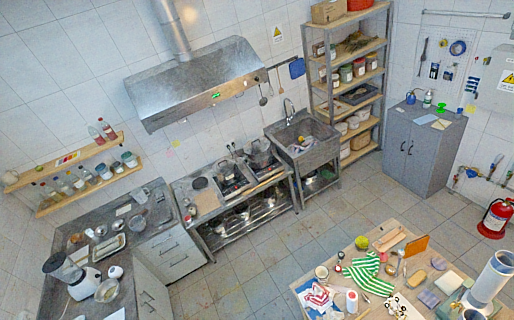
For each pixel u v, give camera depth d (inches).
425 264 62.44
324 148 105.06
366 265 64.86
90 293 74.55
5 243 72.72
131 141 93.10
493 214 88.61
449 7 81.57
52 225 95.29
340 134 104.88
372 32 111.00
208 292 102.88
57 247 90.95
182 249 98.38
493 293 45.97
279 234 115.36
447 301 53.15
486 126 87.83
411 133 100.64
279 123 118.48
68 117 80.75
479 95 80.94
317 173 122.24
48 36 69.62
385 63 108.76
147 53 81.74
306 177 126.38
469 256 90.63
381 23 105.16
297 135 122.11
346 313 58.63
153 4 71.08
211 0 82.42
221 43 85.96
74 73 75.96
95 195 96.99
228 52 81.35
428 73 96.30
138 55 80.91
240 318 92.87
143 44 80.06
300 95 116.75
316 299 60.03
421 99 104.85
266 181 100.35
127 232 90.90
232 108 104.74
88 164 90.35
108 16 73.03
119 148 92.41
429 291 57.47
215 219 113.51
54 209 84.92
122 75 81.65
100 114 84.30
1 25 64.97
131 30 76.96
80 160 81.00
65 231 97.99
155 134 95.80
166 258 96.97
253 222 116.16
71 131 83.01
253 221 115.79
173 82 76.42
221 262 111.61
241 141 114.76
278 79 107.62
